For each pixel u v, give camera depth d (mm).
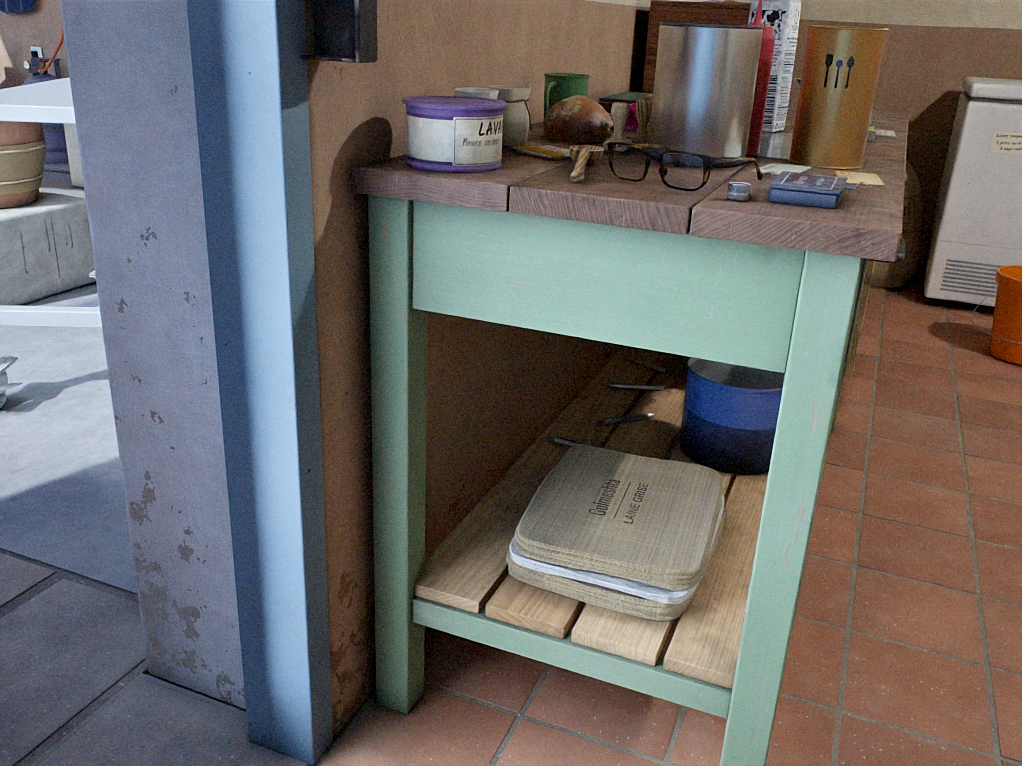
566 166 1120
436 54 1206
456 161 1036
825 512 1958
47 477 1950
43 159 3071
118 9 1014
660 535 1298
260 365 1040
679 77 1131
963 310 3439
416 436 1193
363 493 1237
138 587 1344
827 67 1246
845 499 2015
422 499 1248
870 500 2015
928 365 2856
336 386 1121
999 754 1321
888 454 2240
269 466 1087
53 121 2030
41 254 3034
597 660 1184
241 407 1073
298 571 1127
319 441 1101
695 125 1140
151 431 1219
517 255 1035
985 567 1783
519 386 1753
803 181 974
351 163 1063
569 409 1864
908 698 1423
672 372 2086
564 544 1263
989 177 3230
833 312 910
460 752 1278
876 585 1709
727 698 1126
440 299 1093
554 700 1384
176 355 1155
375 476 1211
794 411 959
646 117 1304
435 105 1011
